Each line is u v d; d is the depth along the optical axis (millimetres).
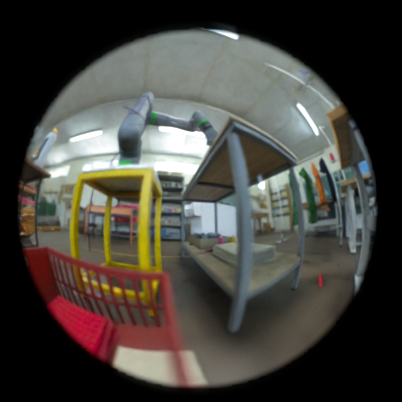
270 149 364
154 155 3411
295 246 1172
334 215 1569
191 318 298
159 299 419
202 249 863
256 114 1675
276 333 120
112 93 828
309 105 677
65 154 1679
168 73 800
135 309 294
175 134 2601
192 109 1773
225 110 1751
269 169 589
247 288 232
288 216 3734
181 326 245
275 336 109
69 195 2129
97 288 233
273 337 109
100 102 875
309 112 858
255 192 4492
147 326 202
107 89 664
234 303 233
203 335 199
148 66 539
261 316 243
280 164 505
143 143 2792
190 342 164
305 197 2868
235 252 457
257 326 194
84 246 957
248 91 1112
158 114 578
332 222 921
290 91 665
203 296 478
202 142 2991
